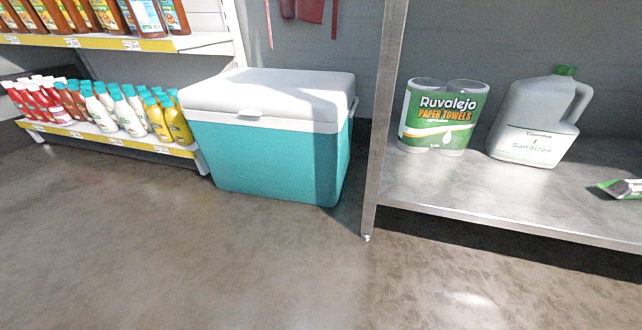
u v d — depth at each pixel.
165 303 0.550
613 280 0.595
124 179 0.948
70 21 0.896
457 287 0.581
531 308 0.540
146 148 0.942
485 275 0.607
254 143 0.708
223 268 0.624
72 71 1.283
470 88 0.612
